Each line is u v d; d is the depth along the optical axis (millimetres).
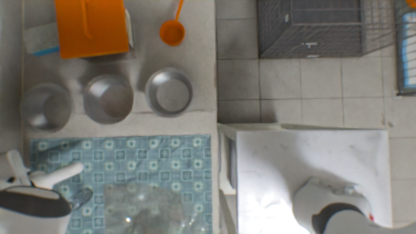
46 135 623
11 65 592
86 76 630
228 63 1545
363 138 638
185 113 575
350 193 573
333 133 637
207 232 618
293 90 1543
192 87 580
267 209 627
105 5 506
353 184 624
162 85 630
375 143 637
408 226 341
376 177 634
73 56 503
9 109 583
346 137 637
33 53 600
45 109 624
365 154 636
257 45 1552
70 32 503
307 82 1547
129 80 631
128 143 624
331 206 512
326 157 634
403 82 1546
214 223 620
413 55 1548
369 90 1550
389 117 1544
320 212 519
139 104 629
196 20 640
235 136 657
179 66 634
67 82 629
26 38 589
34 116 595
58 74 630
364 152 636
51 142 622
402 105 1548
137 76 632
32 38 589
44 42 589
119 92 628
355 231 419
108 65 632
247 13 1559
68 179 618
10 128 584
